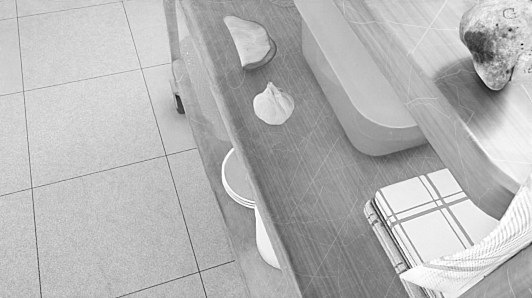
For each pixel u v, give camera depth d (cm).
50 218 105.0
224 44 65.1
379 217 48.6
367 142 56.7
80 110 123.7
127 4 150.7
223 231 106.3
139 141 119.3
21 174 111.1
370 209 49.8
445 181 49.4
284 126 57.2
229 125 55.4
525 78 17.2
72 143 117.4
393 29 18.2
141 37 142.1
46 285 96.2
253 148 54.9
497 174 14.5
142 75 132.8
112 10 148.4
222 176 85.1
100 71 132.5
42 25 141.9
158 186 111.9
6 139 116.6
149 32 143.7
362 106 55.6
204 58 61.9
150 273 99.3
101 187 110.6
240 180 86.2
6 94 125.1
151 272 99.4
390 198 47.7
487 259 15.3
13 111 121.9
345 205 51.3
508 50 16.4
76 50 136.7
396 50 17.9
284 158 54.4
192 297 97.0
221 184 88.7
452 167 16.3
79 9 147.5
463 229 46.1
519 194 12.4
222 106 57.0
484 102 17.6
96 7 148.7
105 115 123.4
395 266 46.9
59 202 107.5
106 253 101.2
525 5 15.9
